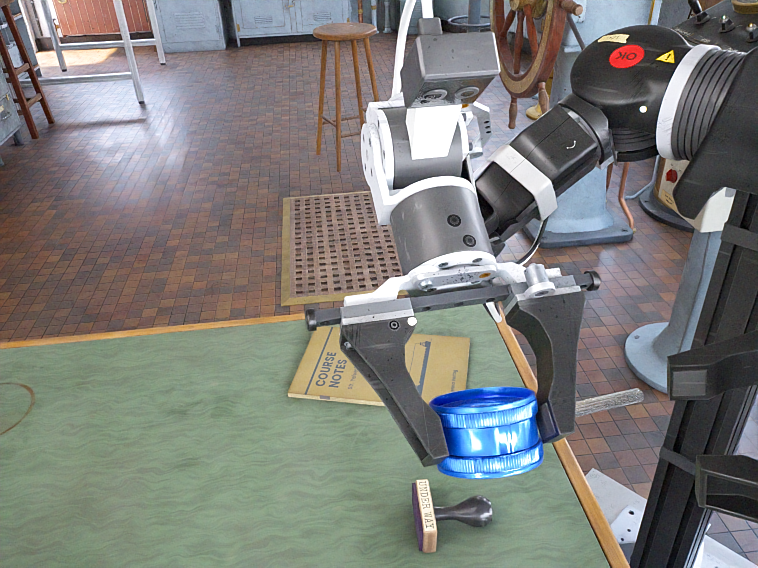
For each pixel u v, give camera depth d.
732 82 0.512
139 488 0.626
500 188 0.622
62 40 6.465
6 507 0.613
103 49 6.422
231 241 2.874
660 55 0.576
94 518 0.598
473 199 0.384
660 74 0.566
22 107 4.052
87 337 0.841
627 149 0.626
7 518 0.602
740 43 1.487
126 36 4.507
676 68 0.563
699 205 0.567
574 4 1.946
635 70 0.579
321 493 0.612
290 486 0.621
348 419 0.695
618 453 1.752
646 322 2.252
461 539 0.565
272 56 5.936
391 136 0.388
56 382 0.765
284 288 2.514
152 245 2.868
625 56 0.593
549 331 0.360
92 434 0.690
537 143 0.595
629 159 0.635
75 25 6.294
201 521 0.590
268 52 6.082
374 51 5.969
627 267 2.568
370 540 0.567
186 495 0.616
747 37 1.484
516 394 0.373
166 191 3.374
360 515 0.589
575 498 0.598
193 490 0.621
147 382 0.759
